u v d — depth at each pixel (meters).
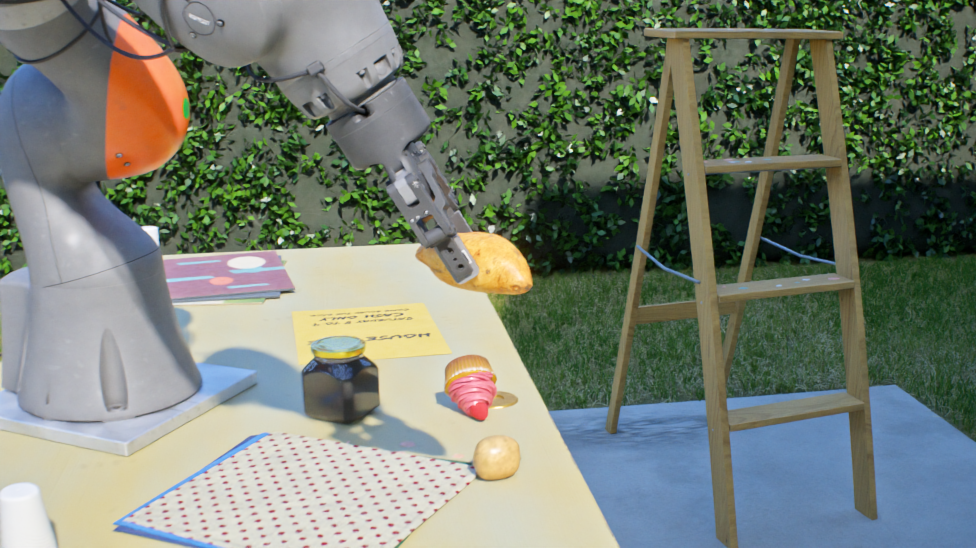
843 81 5.095
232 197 4.822
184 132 1.328
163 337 1.355
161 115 1.270
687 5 4.955
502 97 4.885
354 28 0.858
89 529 1.062
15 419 1.302
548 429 1.322
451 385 1.358
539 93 4.961
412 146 0.946
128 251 1.319
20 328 1.377
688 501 2.829
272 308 1.854
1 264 4.763
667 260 5.168
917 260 5.293
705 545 2.592
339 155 4.906
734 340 3.246
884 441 3.165
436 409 1.392
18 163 1.267
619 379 3.188
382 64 0.880
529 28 4.885
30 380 1.320
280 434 1.302
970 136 5.300
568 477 1.188
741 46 5.033
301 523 1.075
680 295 4.722
